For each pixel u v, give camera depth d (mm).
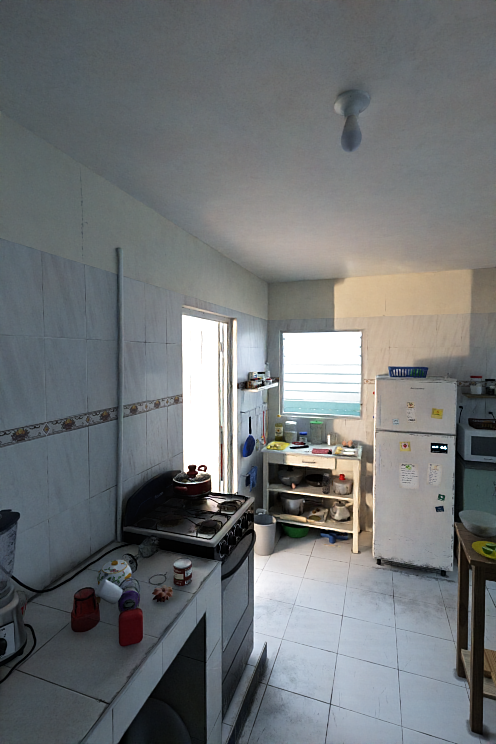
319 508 3731
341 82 1030
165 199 1798
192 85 1040
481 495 2929
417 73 999
